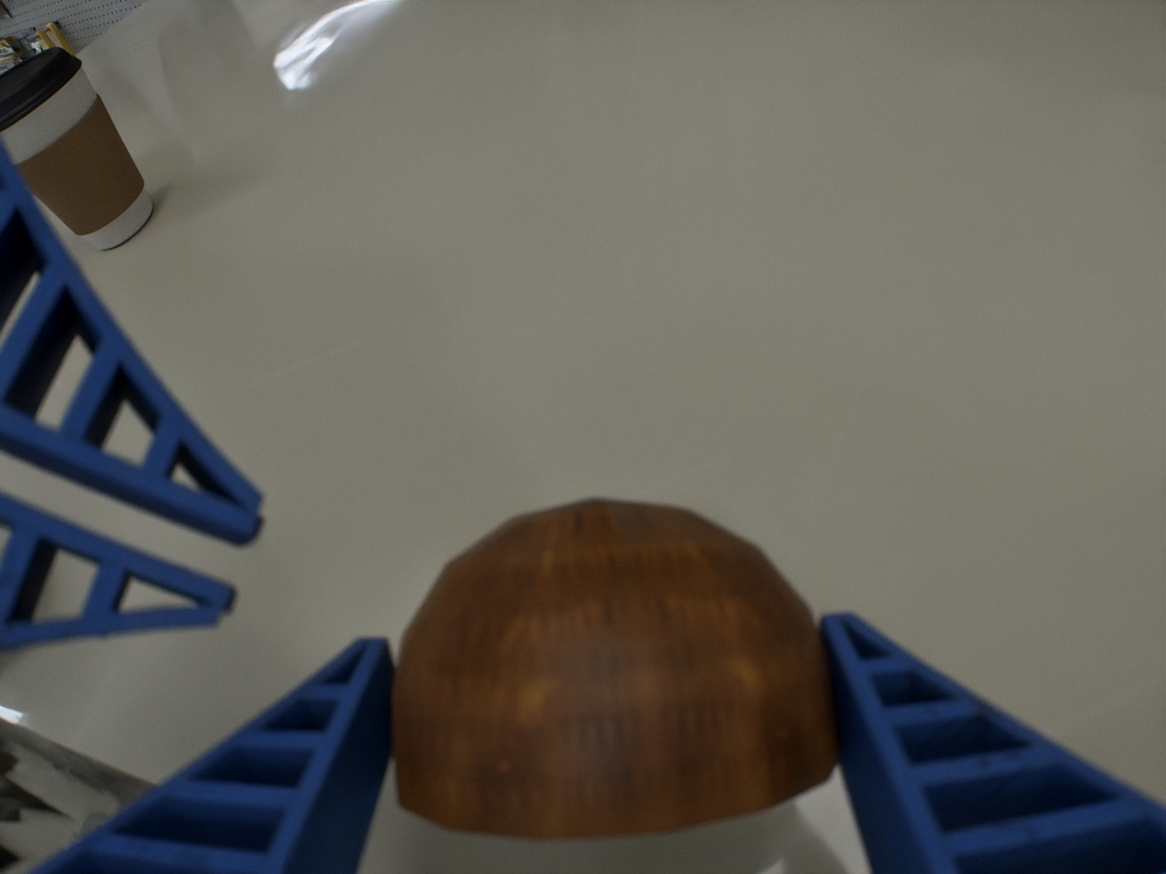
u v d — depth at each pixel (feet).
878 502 0.614
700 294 0.801
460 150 1.091
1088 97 0.875
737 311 0.775
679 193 0.913
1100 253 0.713
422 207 1.021
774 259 0.809
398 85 1.288
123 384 0.227
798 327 0.744
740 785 0.210
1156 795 0.423
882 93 0.960
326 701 0.265
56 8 5.273
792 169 0.896
